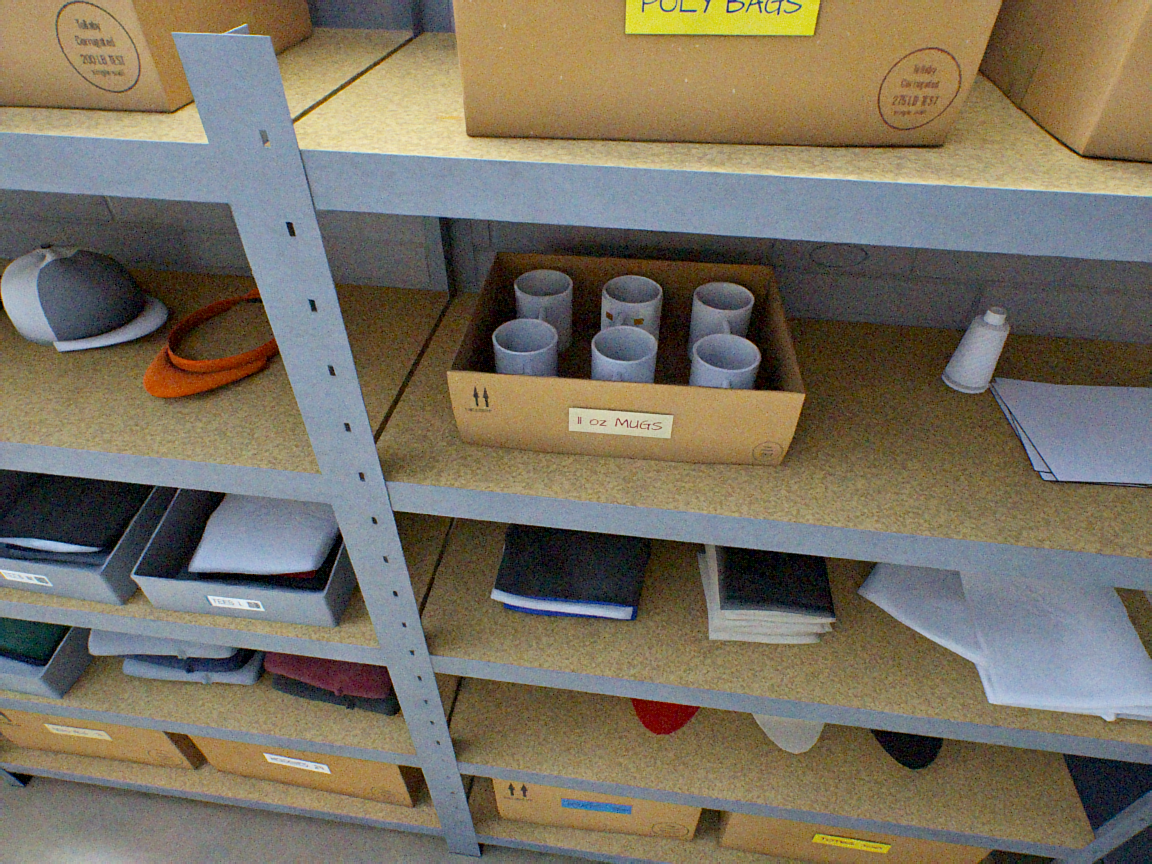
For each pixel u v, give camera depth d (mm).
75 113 613
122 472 850
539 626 1088
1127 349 1019
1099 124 525
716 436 794
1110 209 497
